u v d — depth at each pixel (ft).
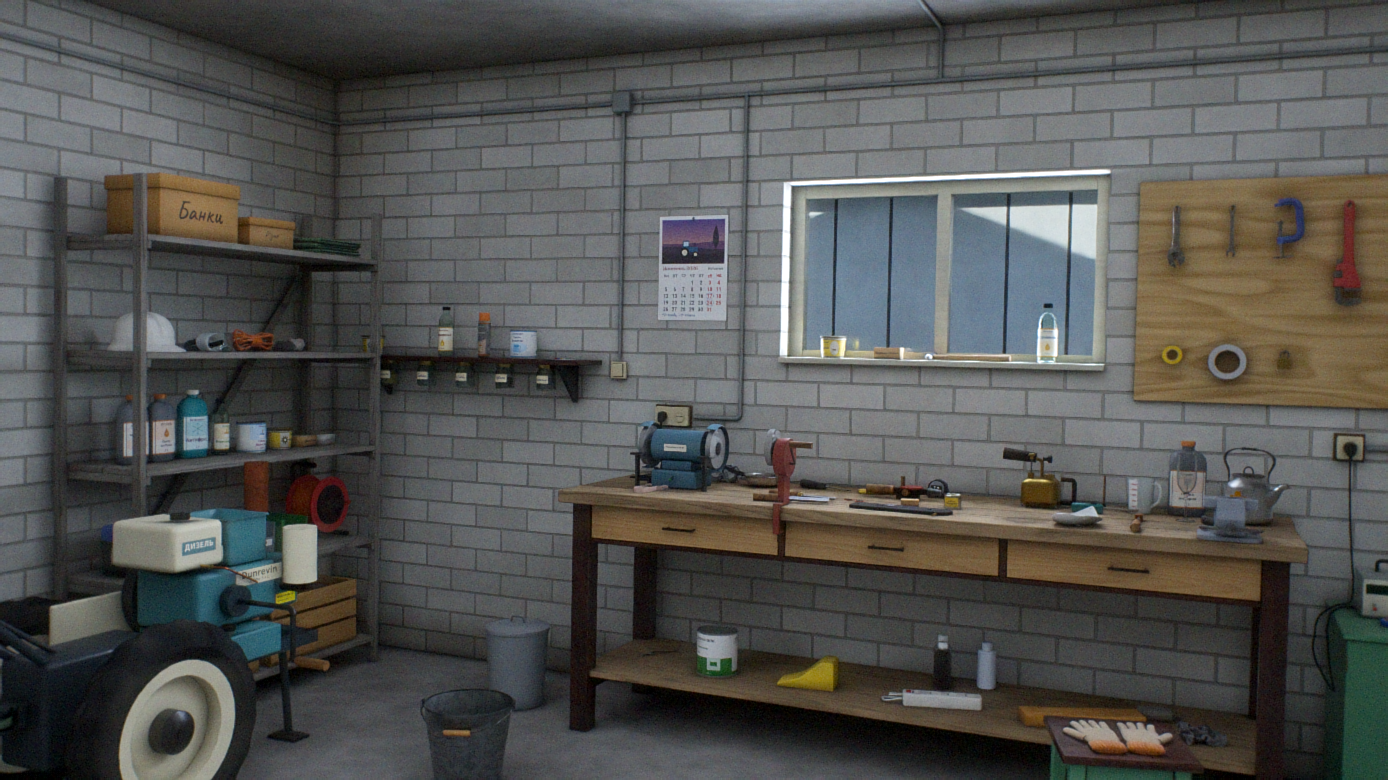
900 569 12.346
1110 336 13.390
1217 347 12.728
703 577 15.491
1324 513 12.566
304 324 17.040
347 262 16.083
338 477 17.885
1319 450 12.571
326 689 15.369
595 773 12.565
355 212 17.638
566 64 16.134
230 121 15.837
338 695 15.122
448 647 17.147
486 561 16.848
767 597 15.137
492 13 13.912
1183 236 13.004
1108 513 12.690
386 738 13.535
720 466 14.315
